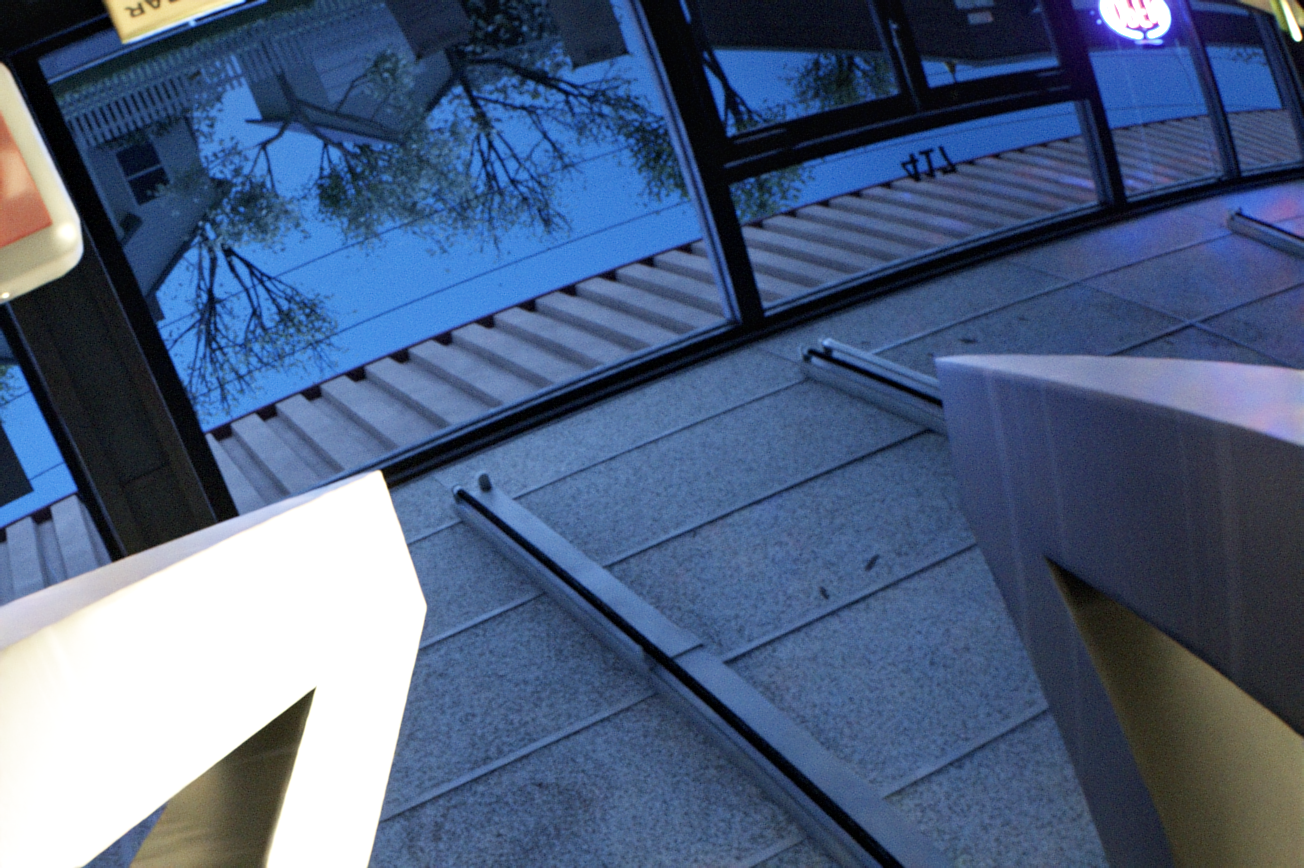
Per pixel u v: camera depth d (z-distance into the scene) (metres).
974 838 2.077
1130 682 0.054
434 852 2.616
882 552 2.871
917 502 2.991
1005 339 3.571
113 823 0.058
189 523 4.091
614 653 2.947
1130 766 0.052
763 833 2.304
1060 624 0.060
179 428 3.987
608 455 3.801
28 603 0.066
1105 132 3.990
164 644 0.063
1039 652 0.065
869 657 2.576
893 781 2.271
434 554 3.677
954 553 2.755
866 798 2.182
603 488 3.641
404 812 2.765
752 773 2.401
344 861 0.077
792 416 3.606
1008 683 2.343
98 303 3.678
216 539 0.070
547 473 3.855
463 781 2.767
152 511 4.046
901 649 2.554
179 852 0.073
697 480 3.480
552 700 2.889
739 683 2.583
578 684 2.901
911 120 3.884
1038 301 3.734
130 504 4.019
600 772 2.619
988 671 2.392
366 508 0.084
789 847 2.246
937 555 2.772
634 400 4.088
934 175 4.056
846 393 3.614
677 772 2.528
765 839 2.290
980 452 0.067
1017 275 3.971
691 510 3.355
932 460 3.131
